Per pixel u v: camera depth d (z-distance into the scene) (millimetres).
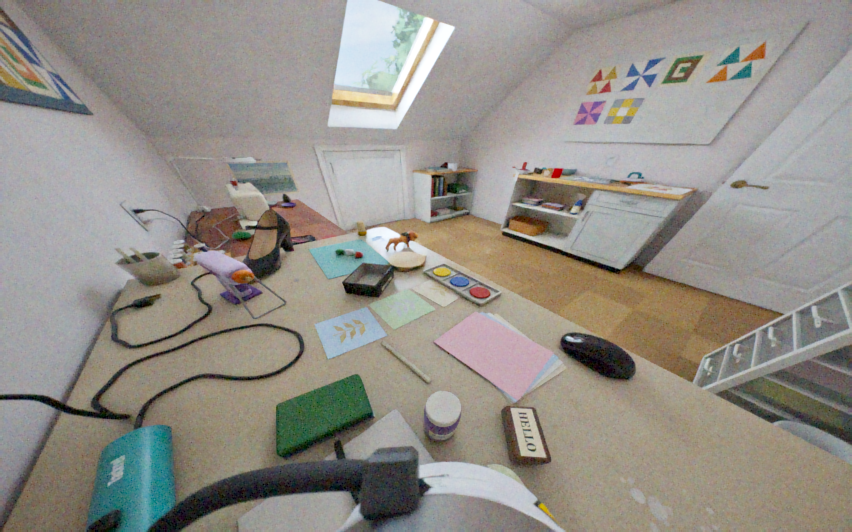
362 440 232
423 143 2709
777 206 1367
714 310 1587
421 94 1929
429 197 2825
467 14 1378
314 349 339
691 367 1183
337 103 1893
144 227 738
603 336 1361
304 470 53
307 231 1114
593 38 1706
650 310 1577
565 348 335
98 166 696
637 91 1647
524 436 222
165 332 363
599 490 207
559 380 301
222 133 1689
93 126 829
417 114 2179
